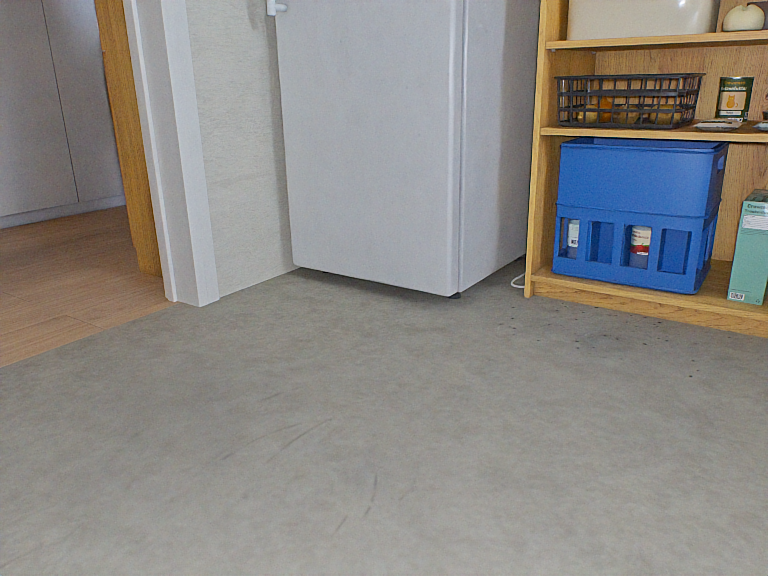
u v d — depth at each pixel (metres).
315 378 1.250
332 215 1.716
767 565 0.754
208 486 0.925
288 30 1.625
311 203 1.750
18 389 1.234
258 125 1.738
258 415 1.118
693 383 1.195
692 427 1.049
